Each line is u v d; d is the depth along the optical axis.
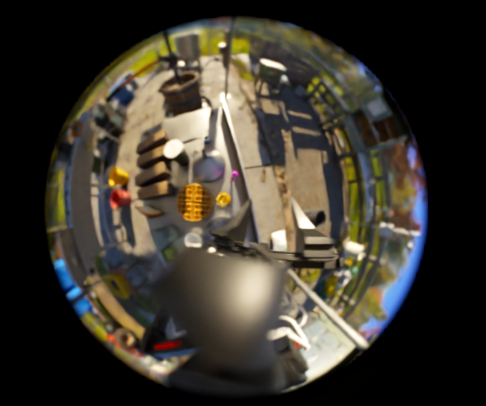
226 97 1.211
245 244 0.498
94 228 0.492
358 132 0.755
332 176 1.607
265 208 1.406
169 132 0.408
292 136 1.422
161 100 1.023
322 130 1.542
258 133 1.335
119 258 1.077
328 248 0.060
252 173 1.355
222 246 0.128
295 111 1.417
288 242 1.503
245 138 1.313
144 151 0.355
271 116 1.350
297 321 1.758
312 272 1.661
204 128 0.436
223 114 0.443
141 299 1.143
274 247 1.376
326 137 1.564
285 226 1.481
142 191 0.348
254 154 1.344
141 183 0.348
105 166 0.924
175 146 0.307
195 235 0.449
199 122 0.429
